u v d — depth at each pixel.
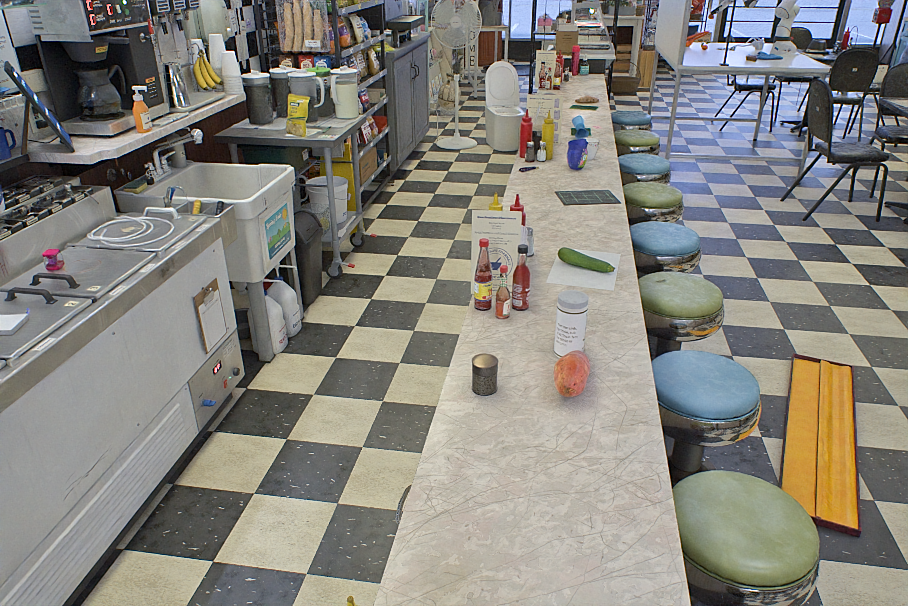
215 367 2.633
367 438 2.682
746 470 2.515
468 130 7.184
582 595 1.122
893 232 4.608
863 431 2.717
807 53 6.923
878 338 3.362
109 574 2.101
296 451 2.613
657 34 6.353
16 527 1.690
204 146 3.725
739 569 1.596
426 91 6.436
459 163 6.089
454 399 1.608
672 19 5.559
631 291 2.111
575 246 2.429
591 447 1.453
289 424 2.761
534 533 1.240
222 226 2.636
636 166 4.506
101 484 2.005
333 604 2.004
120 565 2.132
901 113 4.520
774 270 4.069
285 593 2.039
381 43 5.018
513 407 1.580
